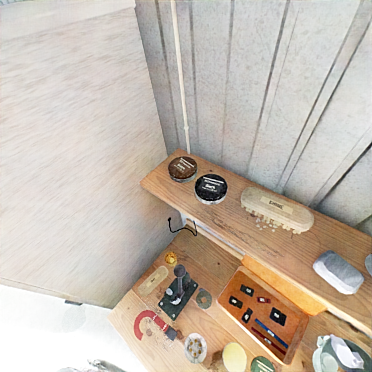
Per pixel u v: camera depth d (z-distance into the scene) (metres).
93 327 1.487
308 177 0.396
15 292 1.717
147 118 0.535
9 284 0.431
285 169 0.429
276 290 0.730
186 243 0.977
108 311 1.548
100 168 0.485
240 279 0.839
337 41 0.239
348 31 0.229
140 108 0.500
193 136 0.551
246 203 0.427
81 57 0.342
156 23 0.383
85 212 0.510
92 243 0.586
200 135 0.539
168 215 0.921
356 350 0.575
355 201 0.364
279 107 0.339
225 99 0.404
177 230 1.023
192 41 0.364
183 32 0.360
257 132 0.411
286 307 0.755
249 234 0.419
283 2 0.247
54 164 0.389
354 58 0.239
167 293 0.655
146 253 0.918
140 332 0.752
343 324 0.672
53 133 0.362
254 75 0.330
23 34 0.268
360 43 0.228
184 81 0.438
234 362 0.655
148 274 0.896
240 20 0.295
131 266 0.856
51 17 0.282
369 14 0.212
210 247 0.951
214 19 0.311
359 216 0.388
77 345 1.424
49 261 0.487
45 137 0.354
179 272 0.533
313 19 0.239
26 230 0.404
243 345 0.709
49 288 0.529
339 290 0.329
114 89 0.419
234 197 0.486
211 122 0.470
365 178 0.325
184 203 0.490
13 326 1.545
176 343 0.720
